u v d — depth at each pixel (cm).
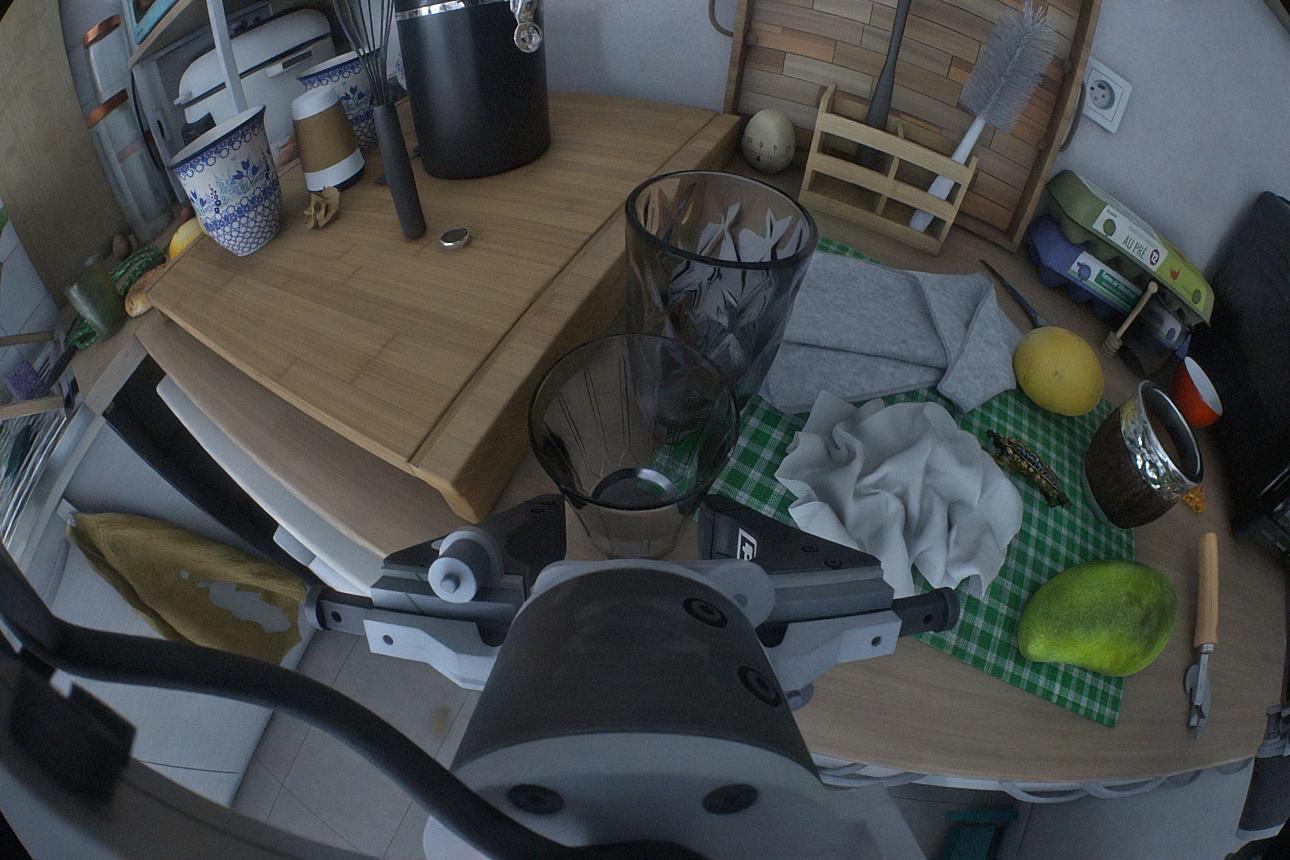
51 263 33.1
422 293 26.7
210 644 50.6
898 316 33.8
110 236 46.9
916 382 30.4
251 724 67.5
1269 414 17.1
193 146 23.5
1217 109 15.2
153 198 57.5
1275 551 15.7
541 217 31.8
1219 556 20.2
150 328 33.3
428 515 23.9
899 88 40.6
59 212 31.0
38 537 21.1
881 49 38.2
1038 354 27.2
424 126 32.0
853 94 44.0
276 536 36.1
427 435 20.9
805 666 9.2
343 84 33.3
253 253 31.0
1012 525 21.6
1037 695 17.4
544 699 5.1
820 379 30.0
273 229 31.6
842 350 31.7
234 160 23.6
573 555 23.1
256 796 64.0
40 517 21.8
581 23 50.7
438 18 23.8
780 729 5.0
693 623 7.0
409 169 26.2
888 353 30.7
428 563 11.7
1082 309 40.2
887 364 31.2
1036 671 18.2
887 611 10.6
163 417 79.6
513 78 30.2
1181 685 14.5
